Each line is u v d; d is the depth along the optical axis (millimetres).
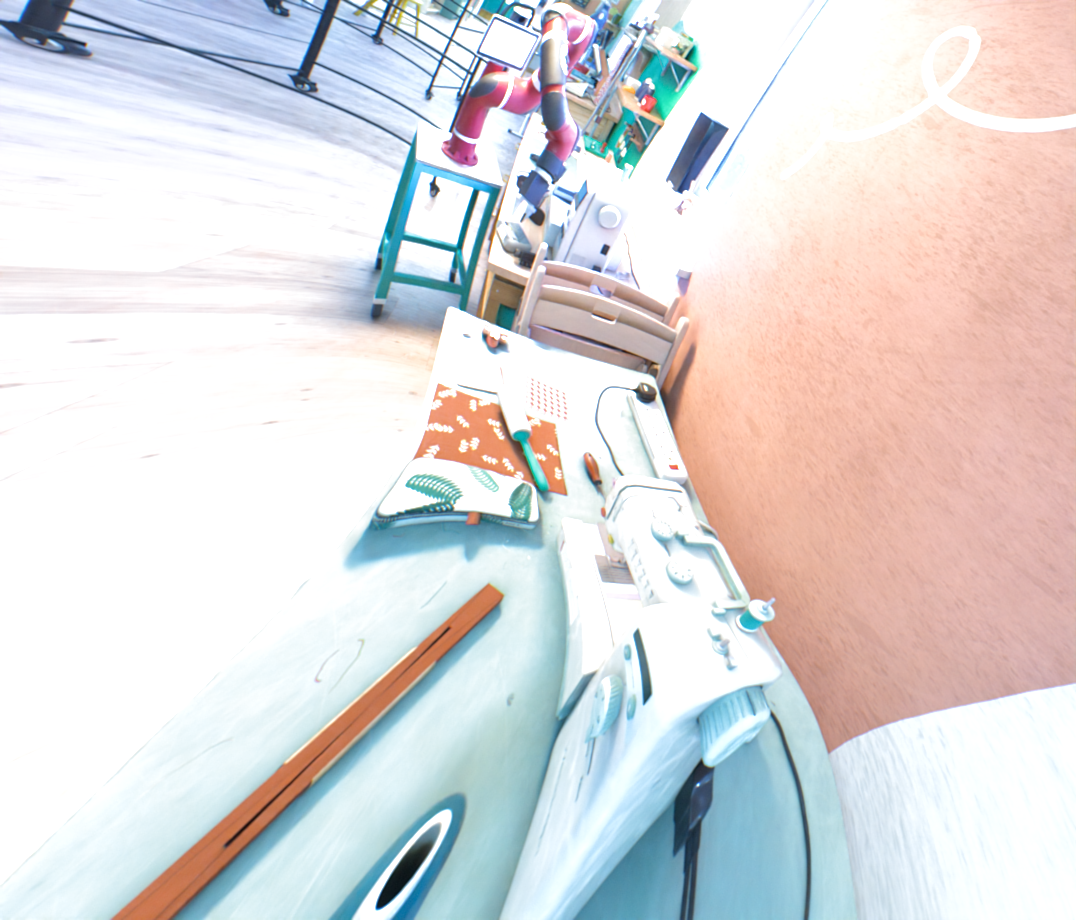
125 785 345
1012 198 796
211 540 822
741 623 403
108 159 1399
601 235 1335
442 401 629
